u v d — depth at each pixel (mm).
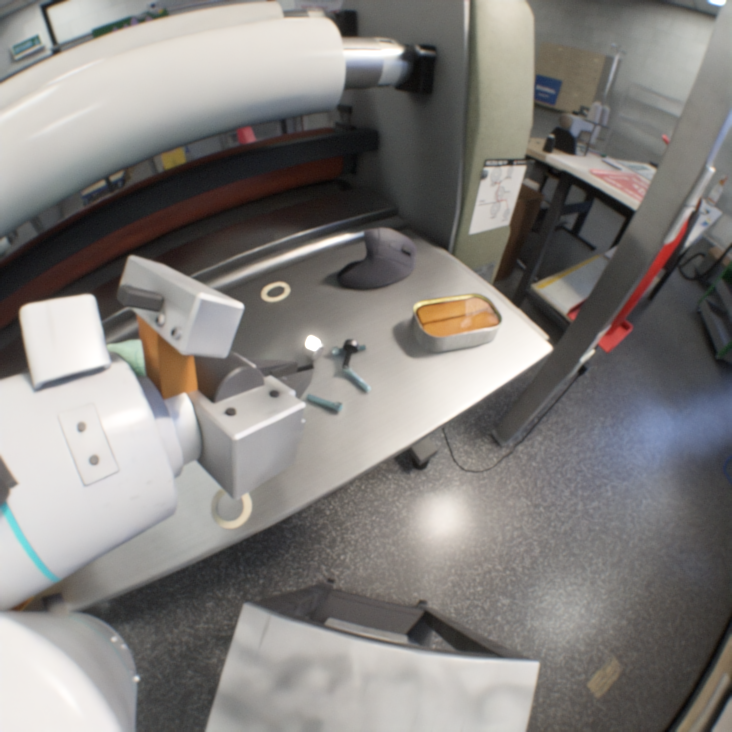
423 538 1021
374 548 1002
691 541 888
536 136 3414
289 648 258
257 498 248
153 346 127
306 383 246
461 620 849
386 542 1015
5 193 138
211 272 437
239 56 183
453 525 1044
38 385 81
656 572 846
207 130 237
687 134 267
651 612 756
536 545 982
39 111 118
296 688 232
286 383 218
